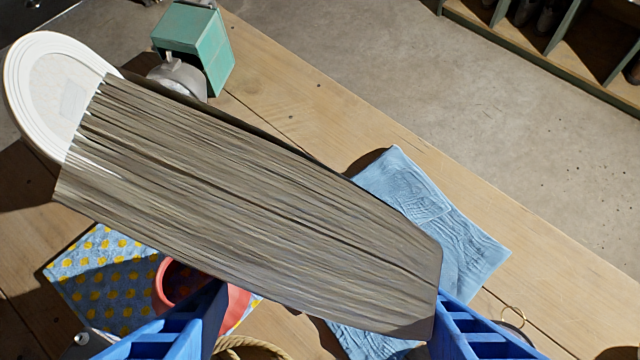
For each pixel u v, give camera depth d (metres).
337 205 0.118
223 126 0.120
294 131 0.718
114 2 2.092
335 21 1.978
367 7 2.017
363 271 0.115
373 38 1.918
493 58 1.838
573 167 1.570
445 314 0.114
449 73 1.805
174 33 0.659
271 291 0.112
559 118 1.677
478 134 1.653
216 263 0.113
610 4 1.797
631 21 1.786
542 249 0.606
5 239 0.640
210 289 0.130
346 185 0.119
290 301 0.112
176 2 0.696
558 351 0.542
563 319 0.560
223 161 0.118
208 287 0.132
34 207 0.665
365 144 0.701
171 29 0.663
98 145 0.116
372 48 1.889
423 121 1.691
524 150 1.612
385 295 0.114
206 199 0.116
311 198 0.118
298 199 0.118
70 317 0.582
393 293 0.114
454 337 0.101
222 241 0.121
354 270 0.115
